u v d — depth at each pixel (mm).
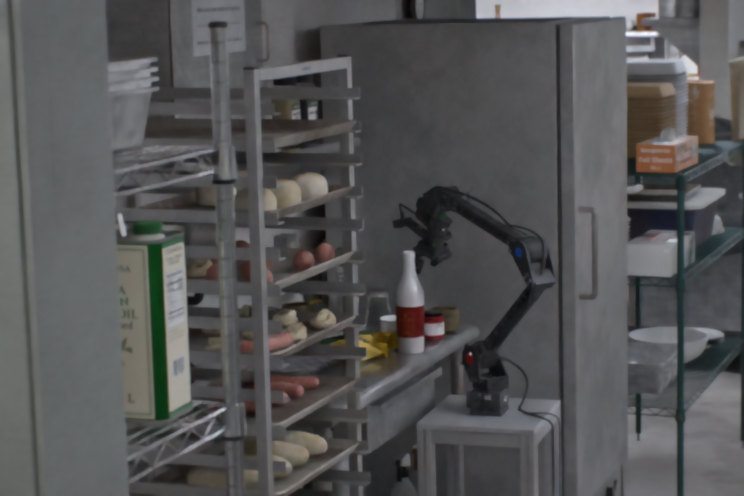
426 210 5040
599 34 5427
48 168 1732
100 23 1813
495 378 4917
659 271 6018
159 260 2226
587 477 5473
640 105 6471
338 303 5359
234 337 2334
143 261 2225
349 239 4177
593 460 5533
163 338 2242
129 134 2251
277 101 5067
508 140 5280
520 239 4717
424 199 5025
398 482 5229
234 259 2322
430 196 5017
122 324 2248
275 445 4109
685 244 6171
